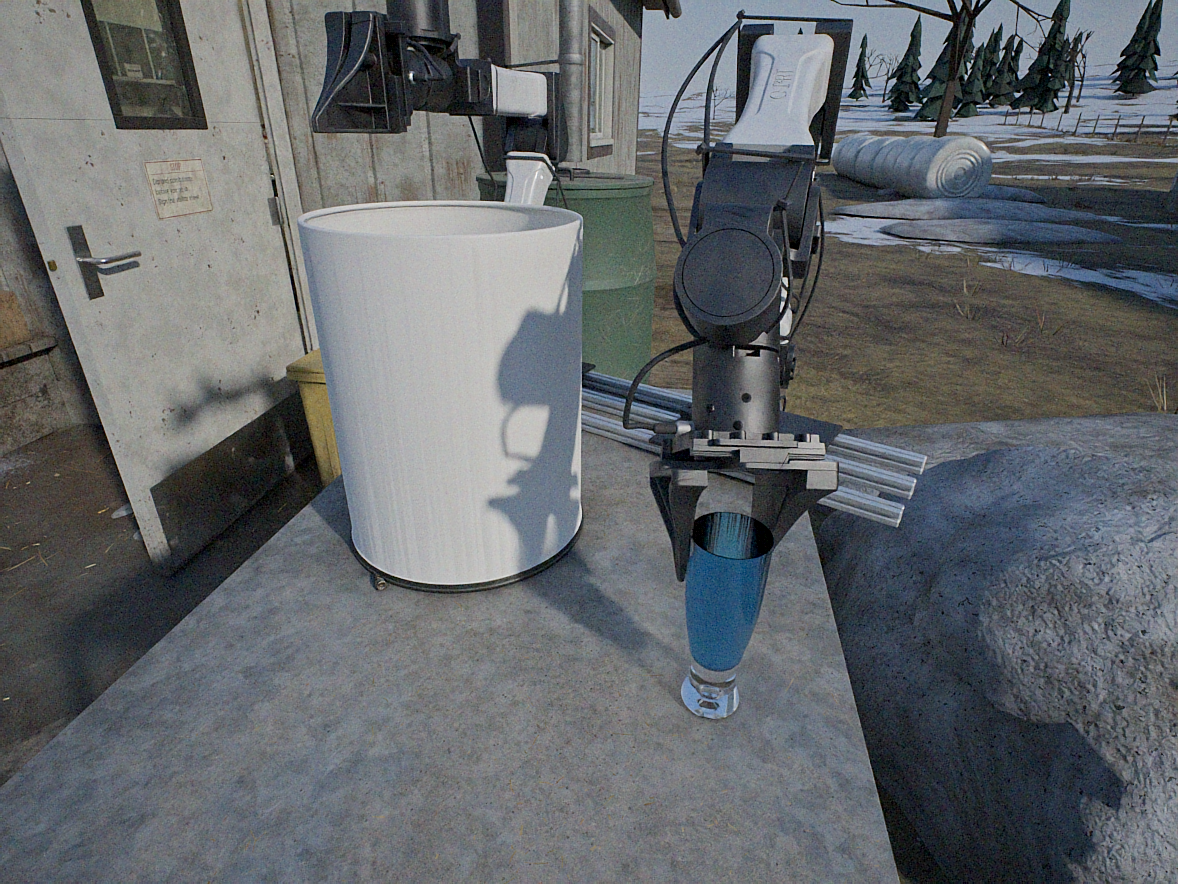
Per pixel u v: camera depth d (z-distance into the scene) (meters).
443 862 0.371
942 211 11.137
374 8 2.148
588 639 0.535
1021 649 1.225
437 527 0.556
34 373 2.933
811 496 0.388
